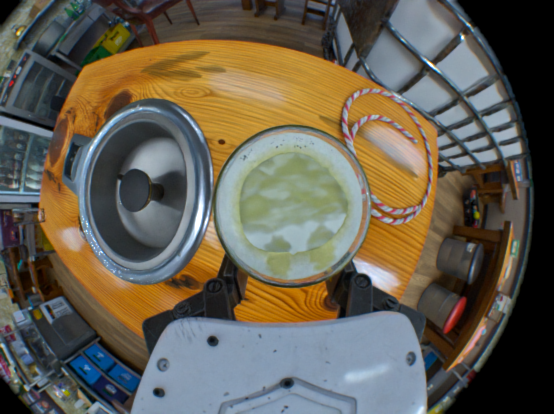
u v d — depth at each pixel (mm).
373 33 226
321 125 218
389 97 193
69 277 1303
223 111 241
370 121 203
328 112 216
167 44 266
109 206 359
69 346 726
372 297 53
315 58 216
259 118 233
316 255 70
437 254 692
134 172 298
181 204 376
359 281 64
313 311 216
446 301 406
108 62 304
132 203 297
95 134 292
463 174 581
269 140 73
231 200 76
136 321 270
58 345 614
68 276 1308
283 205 73
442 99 203
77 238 302
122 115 273
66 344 708
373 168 204
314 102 219
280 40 921
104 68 306
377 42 252
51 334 656
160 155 387
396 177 196
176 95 255
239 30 973
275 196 74
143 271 261
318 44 872
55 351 510
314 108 219
